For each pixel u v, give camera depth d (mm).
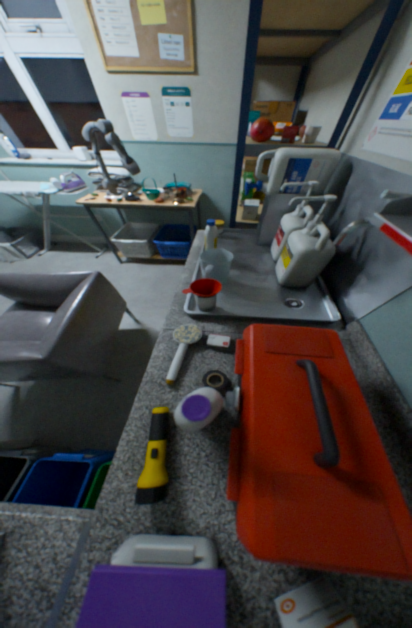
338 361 354
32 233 2333
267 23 757
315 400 270
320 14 683
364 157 613
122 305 1326
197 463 368
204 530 308
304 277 681
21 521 312
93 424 1099
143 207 1623
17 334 1004
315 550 198
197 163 1721
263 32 816
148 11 1067
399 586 274
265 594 268
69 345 801
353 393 313
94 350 965
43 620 252
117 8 1064
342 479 238
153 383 476
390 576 189
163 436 372
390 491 231
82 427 1088
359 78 608
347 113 679
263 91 1312
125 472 357
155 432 373
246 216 1108
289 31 810
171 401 447
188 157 1684
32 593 266
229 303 678
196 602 209
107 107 1430
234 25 1095
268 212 829
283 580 276
